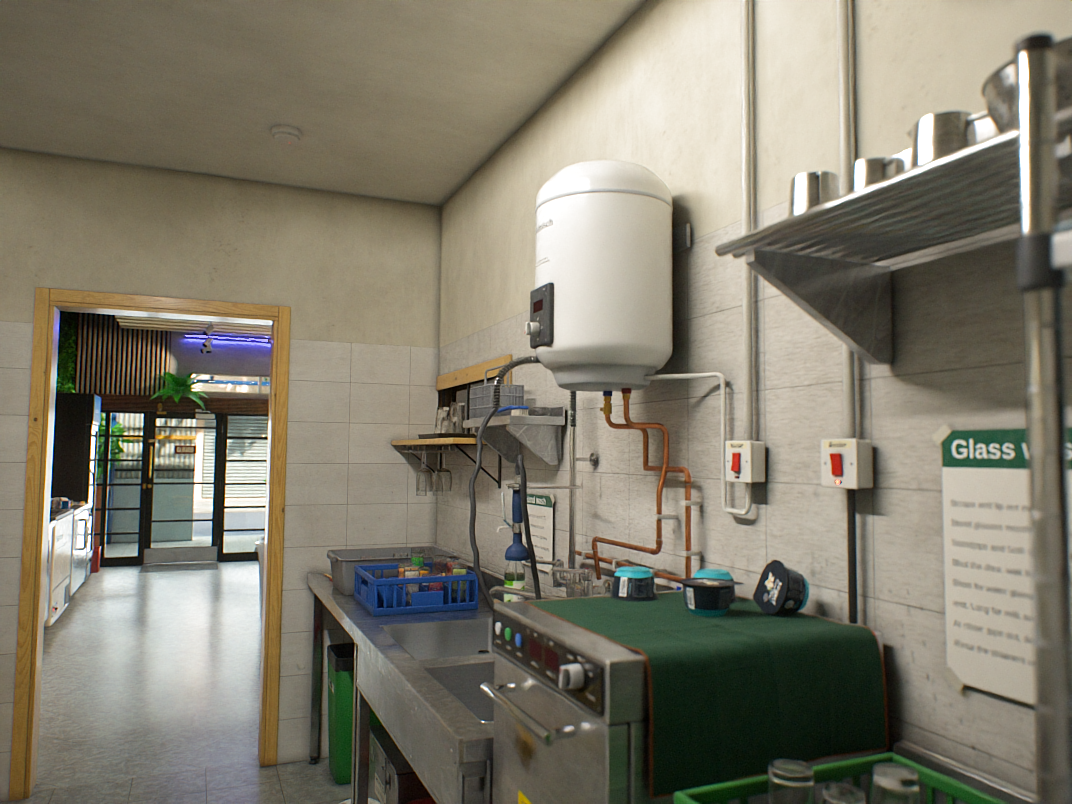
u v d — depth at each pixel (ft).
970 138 3.608
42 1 7.628
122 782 11.559
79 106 9.954
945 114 3.623
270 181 12.655
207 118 10.278
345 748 11.566
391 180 12.557
